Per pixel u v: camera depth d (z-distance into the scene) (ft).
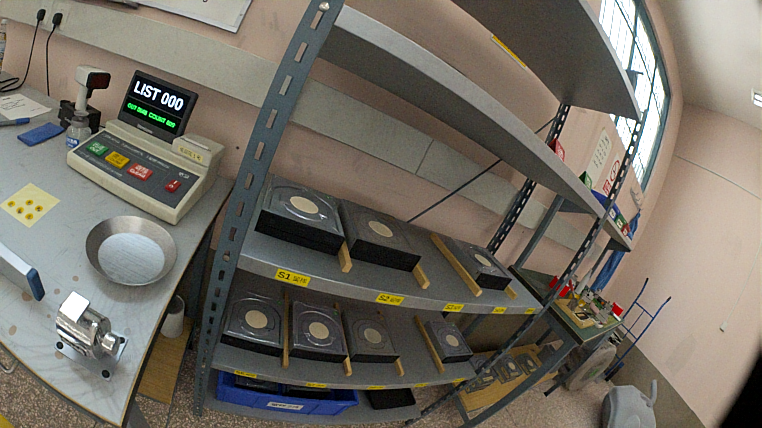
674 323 2.510
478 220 2.963
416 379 1.878
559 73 1.842
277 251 1.215
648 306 3.916
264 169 0.954
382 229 1.710
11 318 0.224
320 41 0.834
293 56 0.837
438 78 0.952
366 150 2.259
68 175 0.958
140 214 1.140
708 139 2.689
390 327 2.502
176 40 1.663
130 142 1.372
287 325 1.937
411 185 2.623
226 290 1.115
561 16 1.149
